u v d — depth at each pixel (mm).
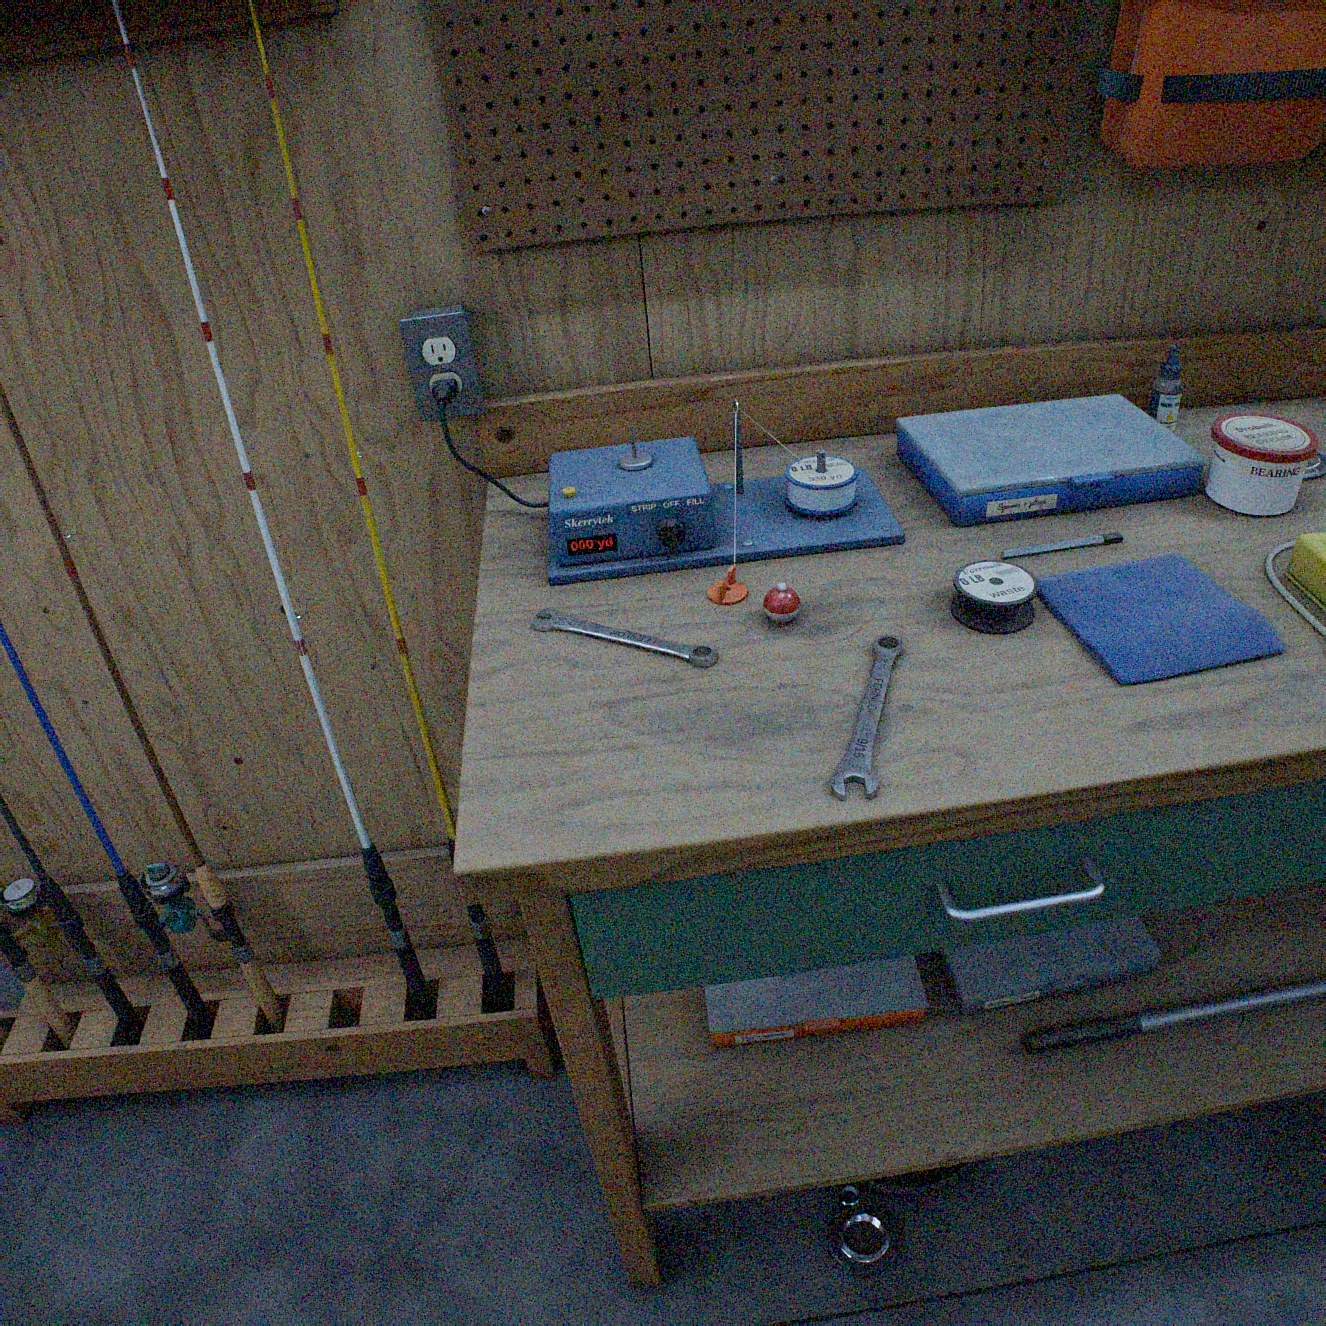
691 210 982
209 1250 1301
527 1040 1436
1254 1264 1175
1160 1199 1256
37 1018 1439
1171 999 1224
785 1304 1202
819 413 1131
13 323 990
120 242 957
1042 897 781
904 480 1057
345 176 948
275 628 1255
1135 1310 1150
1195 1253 1195
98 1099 1504
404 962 1383
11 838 1425
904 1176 1323
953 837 692
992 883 762
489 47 871
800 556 948
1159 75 861
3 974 1722
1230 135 895
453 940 1617
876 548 949
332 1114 1469
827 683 791
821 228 1028
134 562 1177
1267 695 732
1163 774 679
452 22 855
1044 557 914
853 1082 1183
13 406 1043
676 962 779
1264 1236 1206
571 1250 1281
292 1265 1281
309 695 1323
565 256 1021
